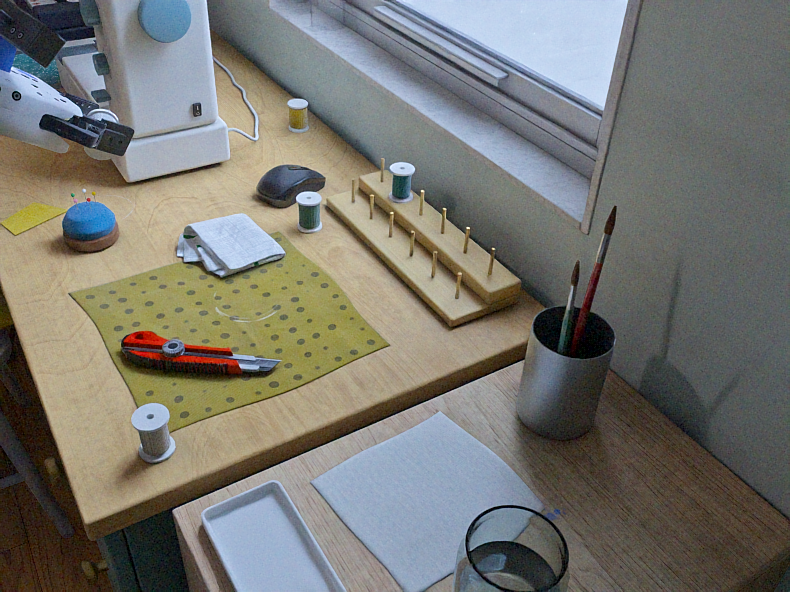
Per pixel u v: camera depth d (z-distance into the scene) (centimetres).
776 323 67.0
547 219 89.7
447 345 85.5
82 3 97.2
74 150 118.0
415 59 117.4
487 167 96.8
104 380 78.8
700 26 64.9
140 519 68.4
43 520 152.0
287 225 103.7
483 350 85.1
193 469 70.2
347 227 103.9
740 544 67.5
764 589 71.0
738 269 68.8
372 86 115.9
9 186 108.7
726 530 68.6
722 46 63.6
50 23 155.3
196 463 70.8
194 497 70.8
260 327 86.5
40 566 144.0
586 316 74.6
